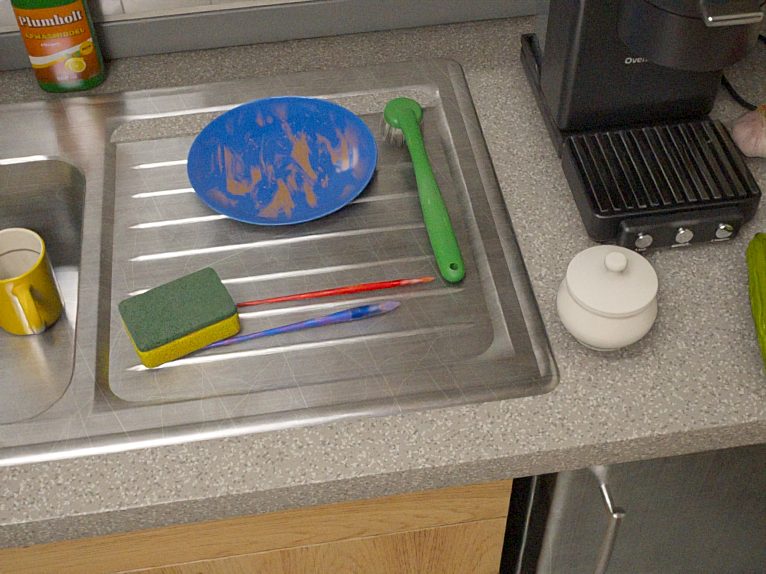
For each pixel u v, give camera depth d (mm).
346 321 958
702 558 1123
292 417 880
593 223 986
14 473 853
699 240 993
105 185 1075
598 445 865
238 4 1195
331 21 1224
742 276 979
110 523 845
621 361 917
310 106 1134
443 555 1068
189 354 936
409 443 865
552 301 964
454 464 854
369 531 1005
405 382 903
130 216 1053
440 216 1013
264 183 1069
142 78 1195
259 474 849
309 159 1092
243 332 952
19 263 1166
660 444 880
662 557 1105
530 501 1103
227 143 1107
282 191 1061
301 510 955
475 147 1101
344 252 1015
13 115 1152
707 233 987
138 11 1185
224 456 860
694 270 985
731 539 1097
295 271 996
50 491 842
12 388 1106
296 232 1034
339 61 1209
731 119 1128
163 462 858
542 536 1050
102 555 964
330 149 1101
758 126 1065
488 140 1113
